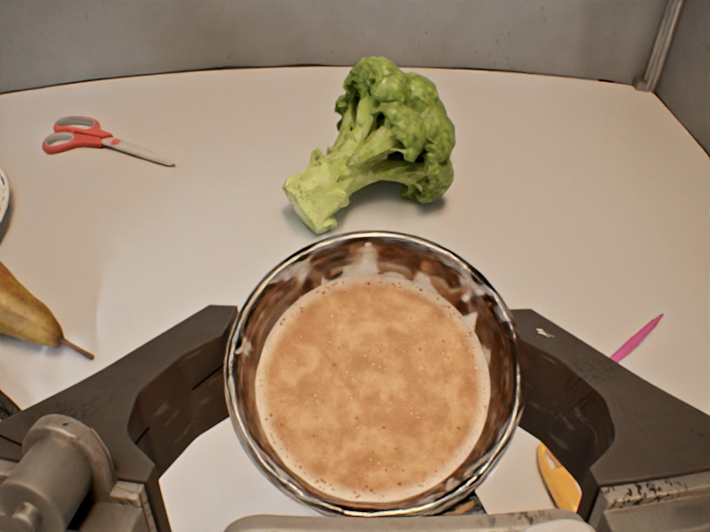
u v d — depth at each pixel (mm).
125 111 676
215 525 332
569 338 137
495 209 564
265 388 159
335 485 147
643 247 537
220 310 154
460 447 152
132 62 735
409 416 156
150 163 597
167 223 529
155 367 122
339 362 162
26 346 418
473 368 161
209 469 360
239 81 734
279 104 691
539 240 535
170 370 123
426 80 480
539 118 704
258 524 63
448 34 749
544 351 130
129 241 509
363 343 164
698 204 600
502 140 658
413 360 162
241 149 619
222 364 141
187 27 708
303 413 156
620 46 771
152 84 728
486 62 791
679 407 102
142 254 498
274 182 578
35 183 569
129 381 115
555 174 616
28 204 544
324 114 677
